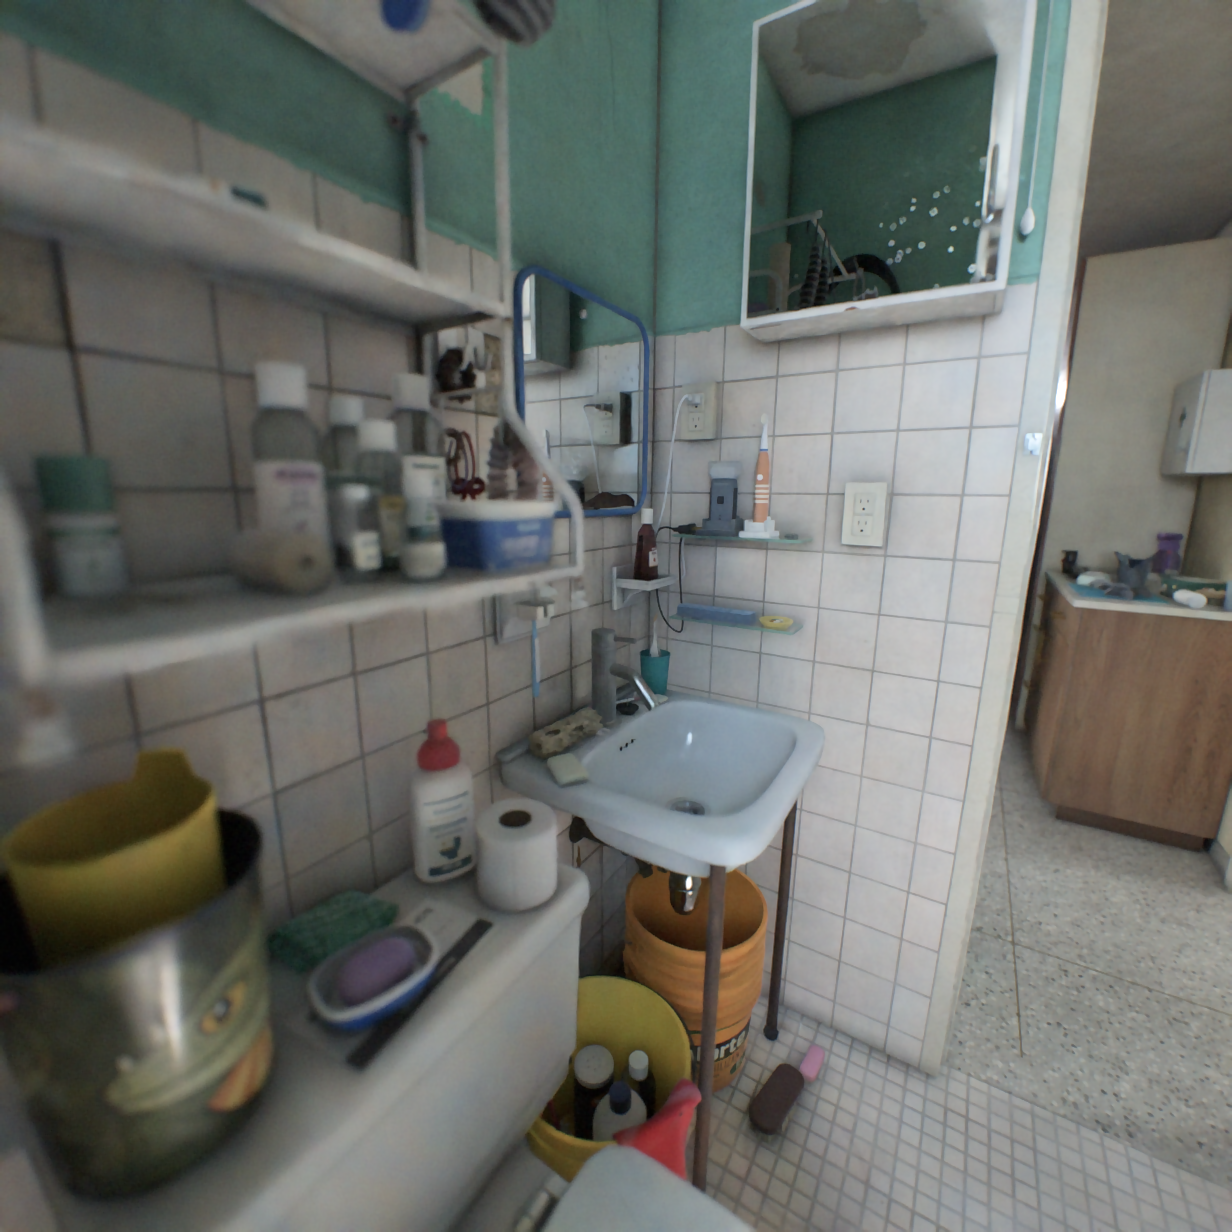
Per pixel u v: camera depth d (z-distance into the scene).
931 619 1.030
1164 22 1.384
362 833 0.741
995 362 0.913
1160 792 1.923
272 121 0.554
